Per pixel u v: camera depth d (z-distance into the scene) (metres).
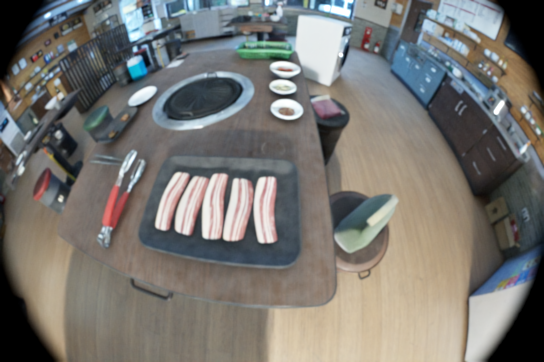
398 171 1.298
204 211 0.304
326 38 1.569
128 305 0.640
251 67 0.694
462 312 0.505
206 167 0.368
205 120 0.467
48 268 0.523
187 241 0.278
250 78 0.625
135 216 0.298
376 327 0.643
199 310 0.716
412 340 0.526
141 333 0.555
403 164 1.350
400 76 2.565
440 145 1.590
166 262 0.256
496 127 0.736
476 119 1.036
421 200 1.134
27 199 0.799
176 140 0.424
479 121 0.991
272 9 3.289
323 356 0.575
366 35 3.528
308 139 0.436
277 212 0.319
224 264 0.266
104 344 0.401
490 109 0.783
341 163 1.317
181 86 0.600
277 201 0.332
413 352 0.464
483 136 0.958
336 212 0.611
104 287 0.658
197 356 0.546
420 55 1.853
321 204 0.336
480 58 0.875
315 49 1.752
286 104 0.502
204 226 0.288
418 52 1.877
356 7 2.901
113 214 0.284
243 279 0.253
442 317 0.554
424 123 1.830
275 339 0.649
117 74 2.002
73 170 1.112
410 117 1.854
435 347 0.420
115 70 1.924
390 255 0.902
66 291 0.504
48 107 0.705
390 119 1.749
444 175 1.303
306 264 0.270
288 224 0.303
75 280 0.597
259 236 0.284
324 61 1.813
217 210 0.308
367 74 2.535
